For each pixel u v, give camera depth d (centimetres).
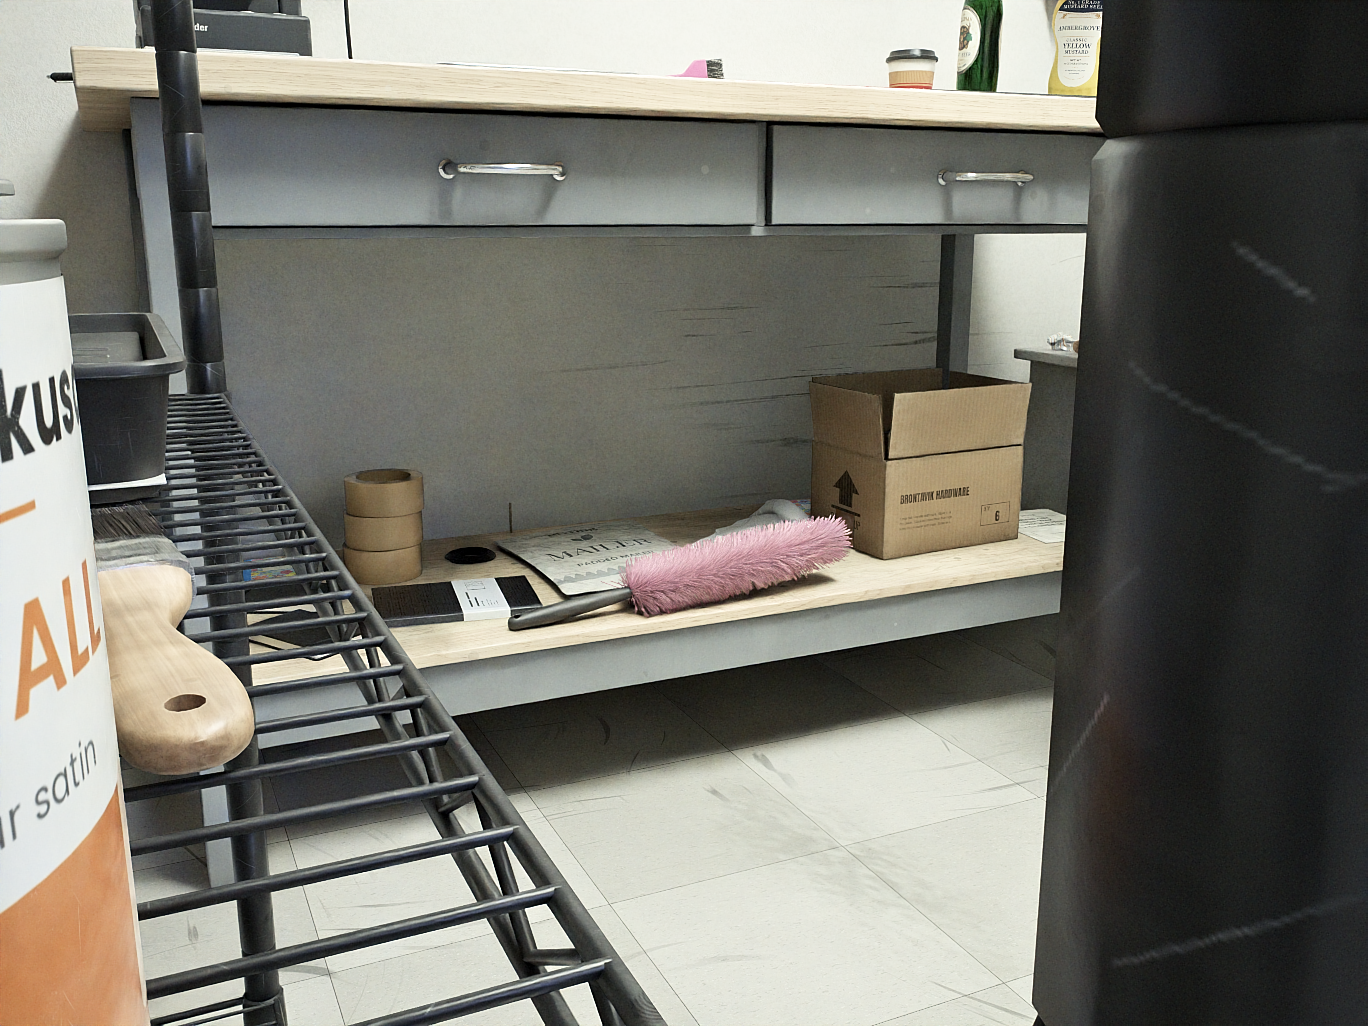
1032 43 232.2
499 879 25.7
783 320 221.8
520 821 24.6
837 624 170.3
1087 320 6.3
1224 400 5.4
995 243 238.1
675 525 205.5
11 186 13.0
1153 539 5.7
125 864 14.6
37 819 12.2
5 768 11.7
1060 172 168.9
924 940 130.5
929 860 146.8
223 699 27.1
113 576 35.9
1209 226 5.3
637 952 128.4
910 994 121.5
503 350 200.8
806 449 229.6
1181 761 5.8
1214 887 5.8
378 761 173.5
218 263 179.8
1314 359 5.1
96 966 13.3
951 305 225.7
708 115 142.2
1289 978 5.7
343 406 191.7
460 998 19.0
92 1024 13.2
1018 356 237.7
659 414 215.2
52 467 12.5
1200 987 5.9
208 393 83.8
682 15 201.9
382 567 171.7
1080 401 6.4
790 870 144.5
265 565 43.2
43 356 12.4
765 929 132.6
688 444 218.8
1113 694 6.1
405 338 193.6
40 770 12.2
